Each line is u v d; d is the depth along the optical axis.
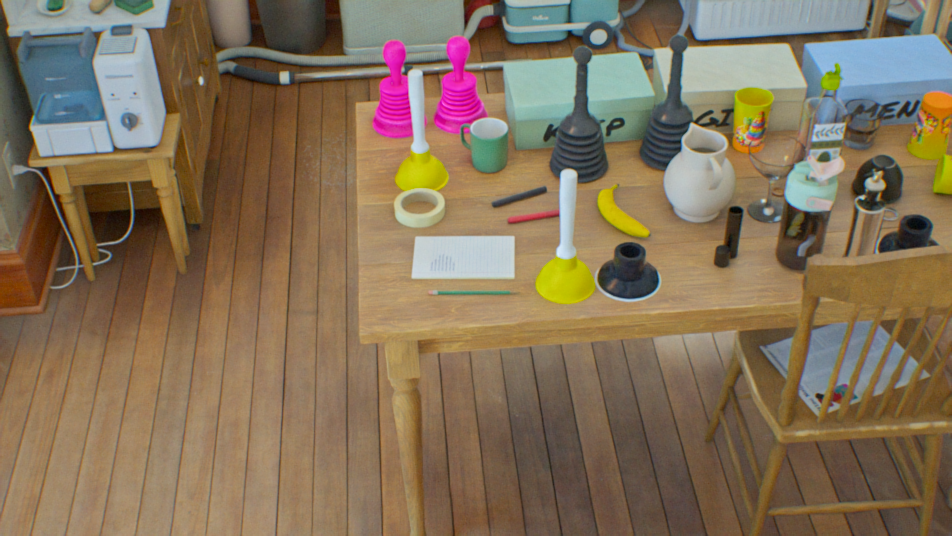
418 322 2.306
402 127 2.770
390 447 3.064
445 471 2.999
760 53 2.788
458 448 3.054
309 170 3.980
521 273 2.405
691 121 2.617
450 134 2.781
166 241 3.721
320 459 3.041
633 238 2.477
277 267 3.611
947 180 2.508
